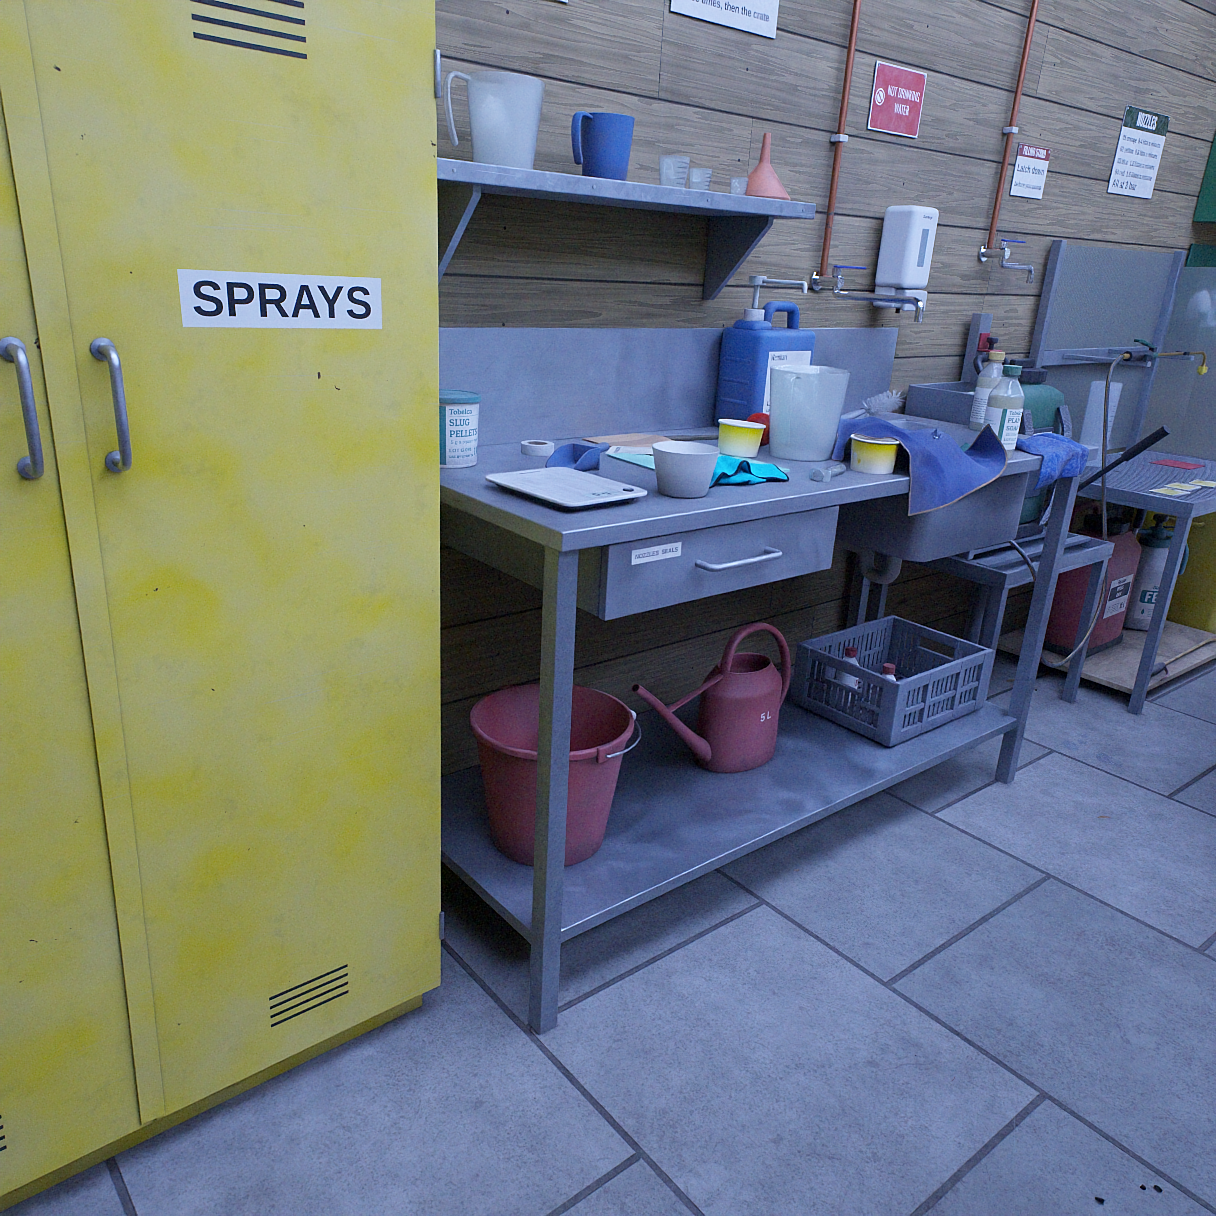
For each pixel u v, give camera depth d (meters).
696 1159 1.446
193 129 1.050
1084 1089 1.618
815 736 2.351
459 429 1.670
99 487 1.091
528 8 1.728
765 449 2.037
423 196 1.229
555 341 1.942
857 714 2.365
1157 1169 1.485
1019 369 2.016
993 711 2.546
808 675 2.462
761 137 2.152
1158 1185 1.460
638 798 2.034
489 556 1.671
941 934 1.967
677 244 2.090
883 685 2.281
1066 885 2.154
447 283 1.778
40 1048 1.239
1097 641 3.296
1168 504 2.852
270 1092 1.520
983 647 2.503
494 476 1.564
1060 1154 1.497
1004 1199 1.419
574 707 1.936
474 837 1.867
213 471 1.163
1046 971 1.883
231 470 1.176
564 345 1.958
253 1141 1.438
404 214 1.220
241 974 1.392
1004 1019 1.755
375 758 1.429
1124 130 3.071
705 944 1.895
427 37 1.177
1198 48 3.213
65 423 1.049
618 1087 1.561
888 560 2.422
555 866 1.556
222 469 1.169
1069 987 1.845
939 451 1.921
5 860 1.145
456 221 1.621
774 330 2.162
